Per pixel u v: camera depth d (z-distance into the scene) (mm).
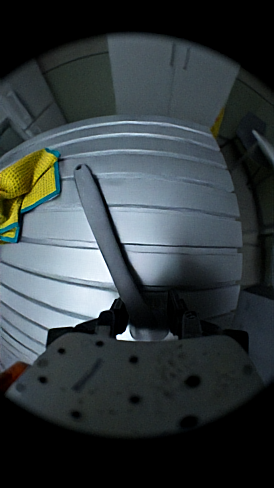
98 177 161
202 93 356
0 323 121
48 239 155
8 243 145
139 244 138
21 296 133
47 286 133
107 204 146
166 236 137
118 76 322
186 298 125
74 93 631
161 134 162
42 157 159
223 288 124
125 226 140
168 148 156
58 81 371
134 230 139
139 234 138
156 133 162
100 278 133
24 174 126
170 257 133
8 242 135
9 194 110
